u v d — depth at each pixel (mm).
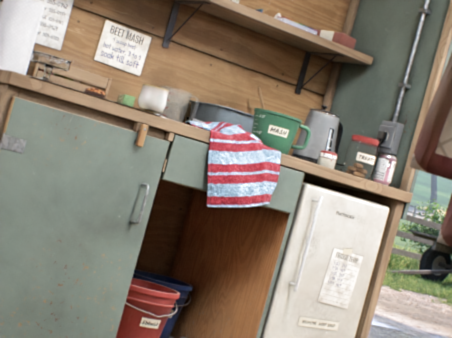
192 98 4150
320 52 4353
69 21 3812
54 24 3775
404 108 4158
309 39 4132
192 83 4140
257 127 3745
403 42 4245
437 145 815
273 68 4349
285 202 3680
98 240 3287
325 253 3833
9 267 3132
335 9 4488
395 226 4020
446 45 4038
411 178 4032
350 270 3910
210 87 4190
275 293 3740
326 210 3808
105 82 3712
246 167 3519
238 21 4127
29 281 3175
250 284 3805
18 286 3157
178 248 4198
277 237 3747
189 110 4150
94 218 3268
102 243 3297
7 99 3077
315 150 4058
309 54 4437
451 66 818
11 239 3123
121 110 3269
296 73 4419
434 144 816
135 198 3340
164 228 4161
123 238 3336
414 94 4133
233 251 3923
